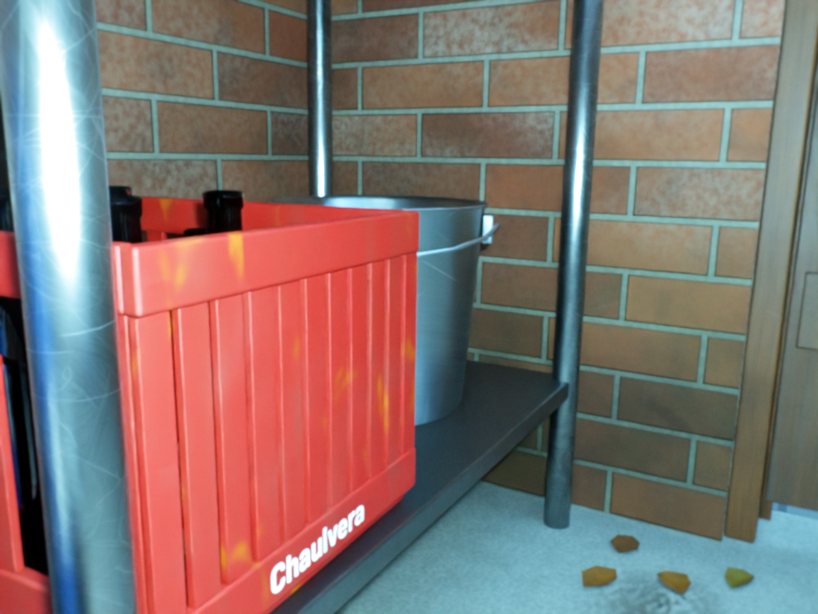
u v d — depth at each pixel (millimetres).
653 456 1038
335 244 488
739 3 886
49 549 328
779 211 922
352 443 543
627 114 973
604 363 1050
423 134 1130
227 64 1028
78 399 308
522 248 1081
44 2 275
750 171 912
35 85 279
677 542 1013
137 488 370
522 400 918
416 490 665
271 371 444
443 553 975
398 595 880
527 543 1004
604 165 1000
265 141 1117
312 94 1119
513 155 1063
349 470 548
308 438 489
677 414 1011
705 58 915
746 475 998
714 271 954
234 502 426
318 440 500
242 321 414
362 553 558
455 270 798
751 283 934
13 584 436
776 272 936
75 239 296
